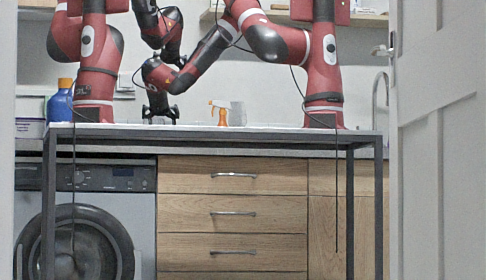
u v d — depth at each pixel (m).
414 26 3.605
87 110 4.810
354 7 6.075
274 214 5.402
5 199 2.410
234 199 5.373
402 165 3.722
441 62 3.258
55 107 5.360
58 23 5.037
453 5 3.210
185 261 5.312
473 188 3.017
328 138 4.830
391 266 3.778
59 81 5.403
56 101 5.363
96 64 4.845
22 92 5.806
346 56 6.143
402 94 3.672
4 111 2.422
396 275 3.713
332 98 4.979
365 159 5.532
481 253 2.895
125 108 5.911
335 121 4.956
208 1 6.027
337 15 5.115
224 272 5.341
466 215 3.071
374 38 6.178
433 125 3.328
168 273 5.294
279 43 4.983
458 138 3.149
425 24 3.484
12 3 2.440
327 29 5.023
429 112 3.371
